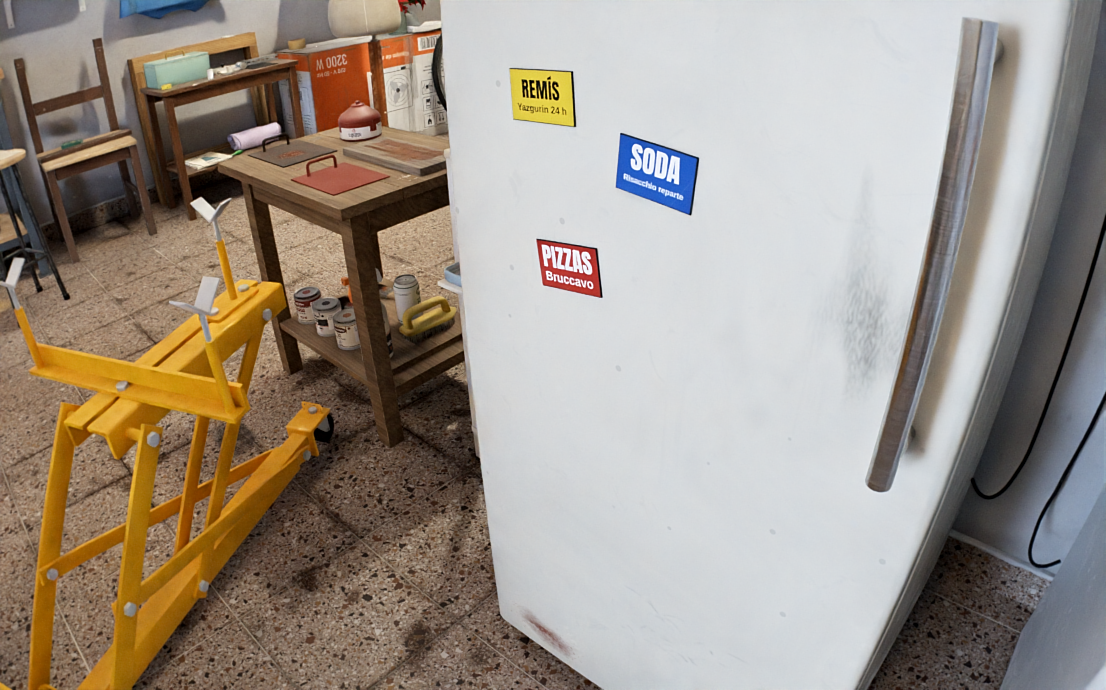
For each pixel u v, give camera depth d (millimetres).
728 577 748
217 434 1680
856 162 480
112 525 1382
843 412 571
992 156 413
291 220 2965
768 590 714
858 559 618
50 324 2193
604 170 639
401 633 1195
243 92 3481
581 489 861
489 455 972
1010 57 379
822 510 625
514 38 643
